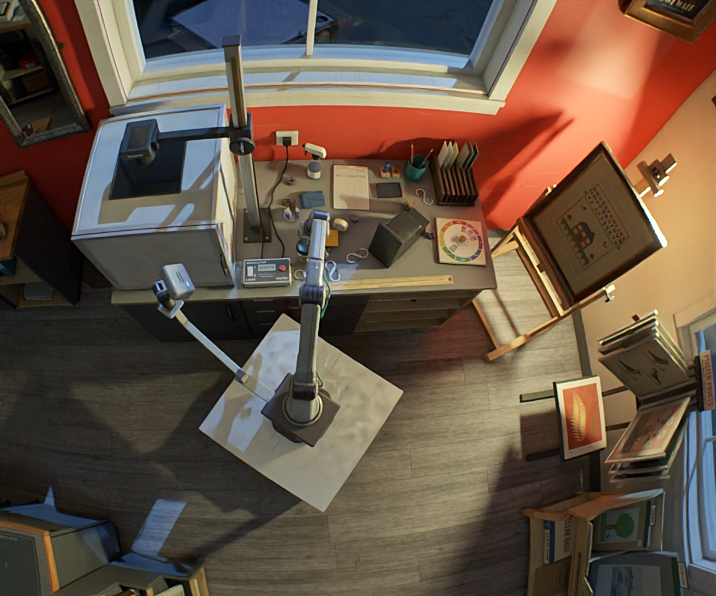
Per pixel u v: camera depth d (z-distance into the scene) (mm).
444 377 2442
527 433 2382
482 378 2462
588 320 2472
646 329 1479
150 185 1734
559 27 1134
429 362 2461
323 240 1216
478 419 2384
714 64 1114
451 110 1614
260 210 1753
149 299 1599
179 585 1595
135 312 1731
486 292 2635
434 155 1850
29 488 1919
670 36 1029
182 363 2315
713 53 1067
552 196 1883
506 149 1869
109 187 1236
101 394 2199
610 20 1032
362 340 2463
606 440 2215
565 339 2594
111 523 1848
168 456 2145
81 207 1203
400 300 2093
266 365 1672
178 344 2345
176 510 2053
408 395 2391
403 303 2090
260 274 1629
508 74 1384
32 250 1723
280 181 1814
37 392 2135
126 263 1384
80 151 1563
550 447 2365
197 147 1309
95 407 2171
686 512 1356
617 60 1227
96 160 1263
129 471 2085
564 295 1971
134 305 1649
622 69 1270
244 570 1986
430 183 1889
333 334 2318
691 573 1246
